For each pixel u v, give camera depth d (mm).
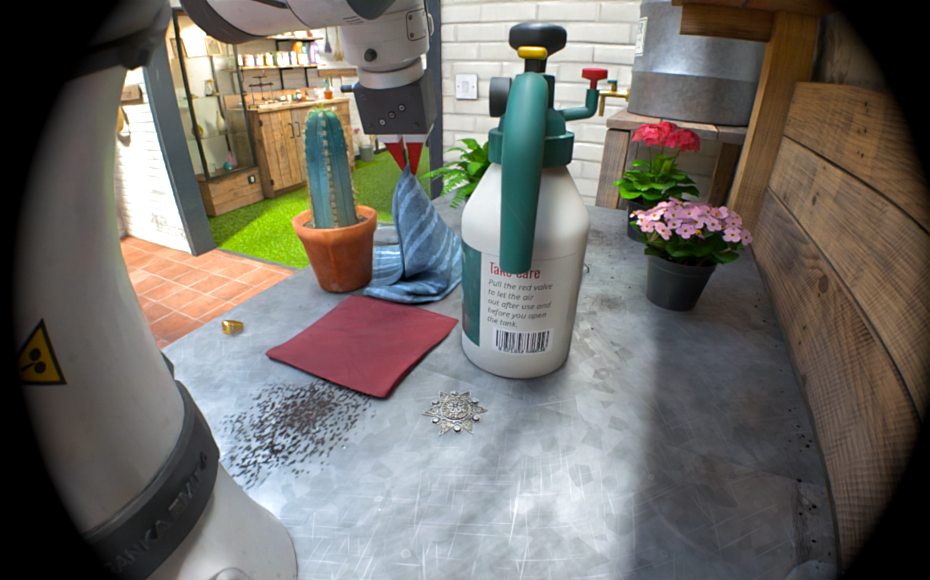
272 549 220
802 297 439
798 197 516
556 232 327
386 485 297
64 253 95
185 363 412
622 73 1226
